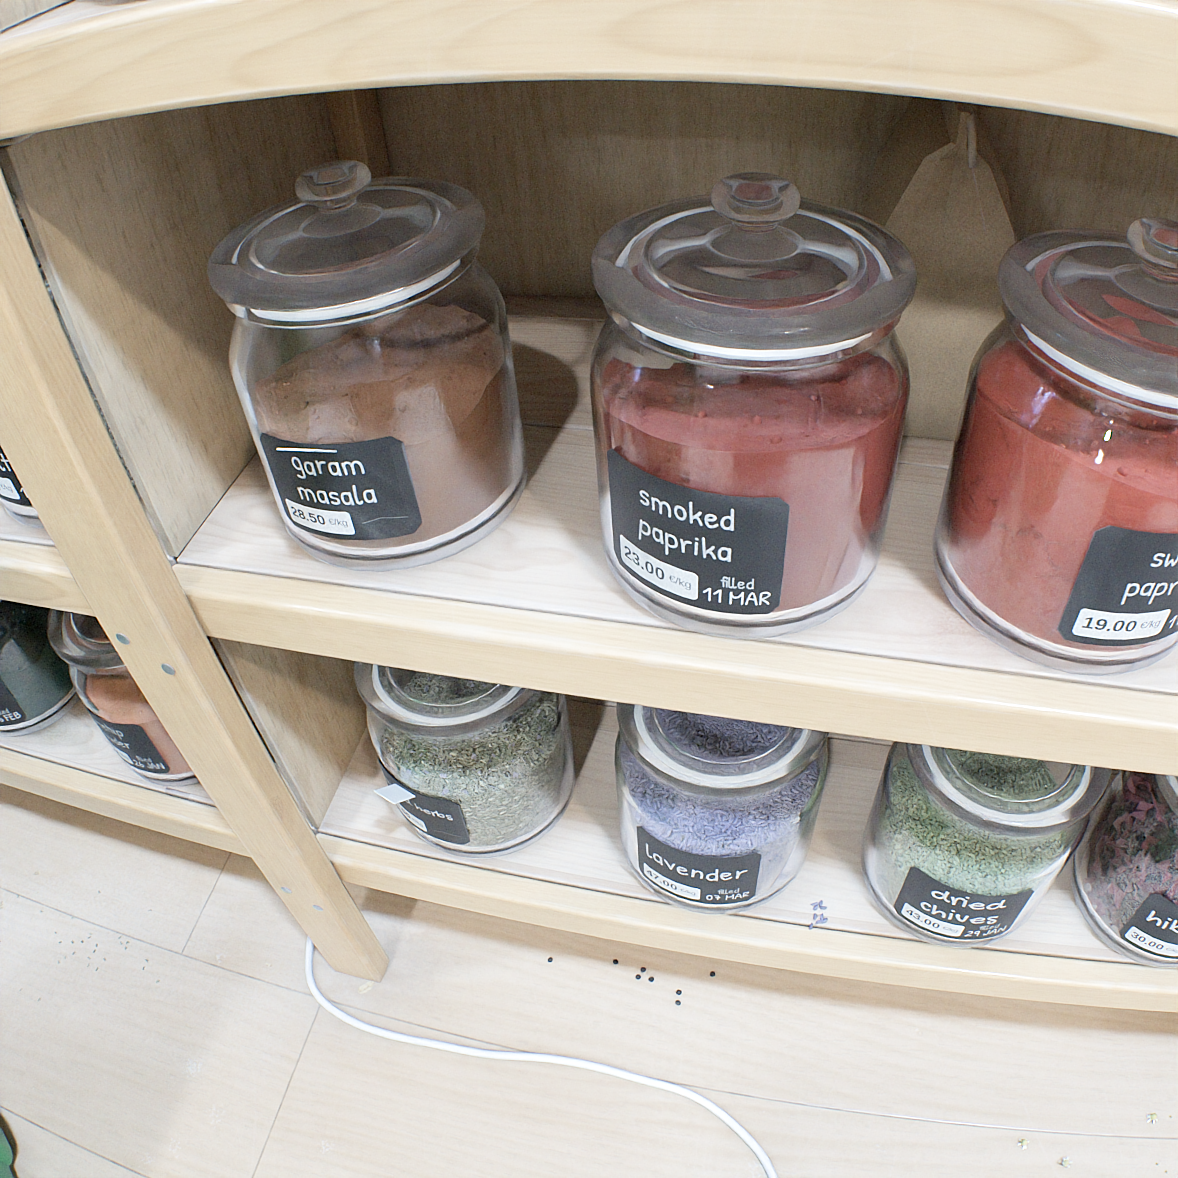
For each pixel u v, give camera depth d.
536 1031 0.695
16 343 0.304
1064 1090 0.620
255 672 0.536
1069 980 0.521
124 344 0.385
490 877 0.606
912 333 0.433
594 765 0.663
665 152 0.519
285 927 0.766
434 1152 0.631
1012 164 0.470
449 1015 0.707
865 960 0.548
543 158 0.539
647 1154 0.623
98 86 0.248
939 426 0.467
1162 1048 0.629
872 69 0.204
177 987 0.728
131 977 0.734
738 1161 0.614
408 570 0.432
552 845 0.621
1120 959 0.526
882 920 0.565
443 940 0.753
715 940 0.569
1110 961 0.528
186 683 0.447
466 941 0.752
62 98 0.253
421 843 0.627
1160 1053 0.627
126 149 0.357
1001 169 0.474
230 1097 0.661
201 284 0.431
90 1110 0.649
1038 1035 0.654
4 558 0.463
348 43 0.227
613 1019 0.698
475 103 0.521
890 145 0.440
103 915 0.776
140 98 0.249
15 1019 0.703
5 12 0.271
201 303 0.434
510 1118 0.647
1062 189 0.471
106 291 0.367
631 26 0.210
